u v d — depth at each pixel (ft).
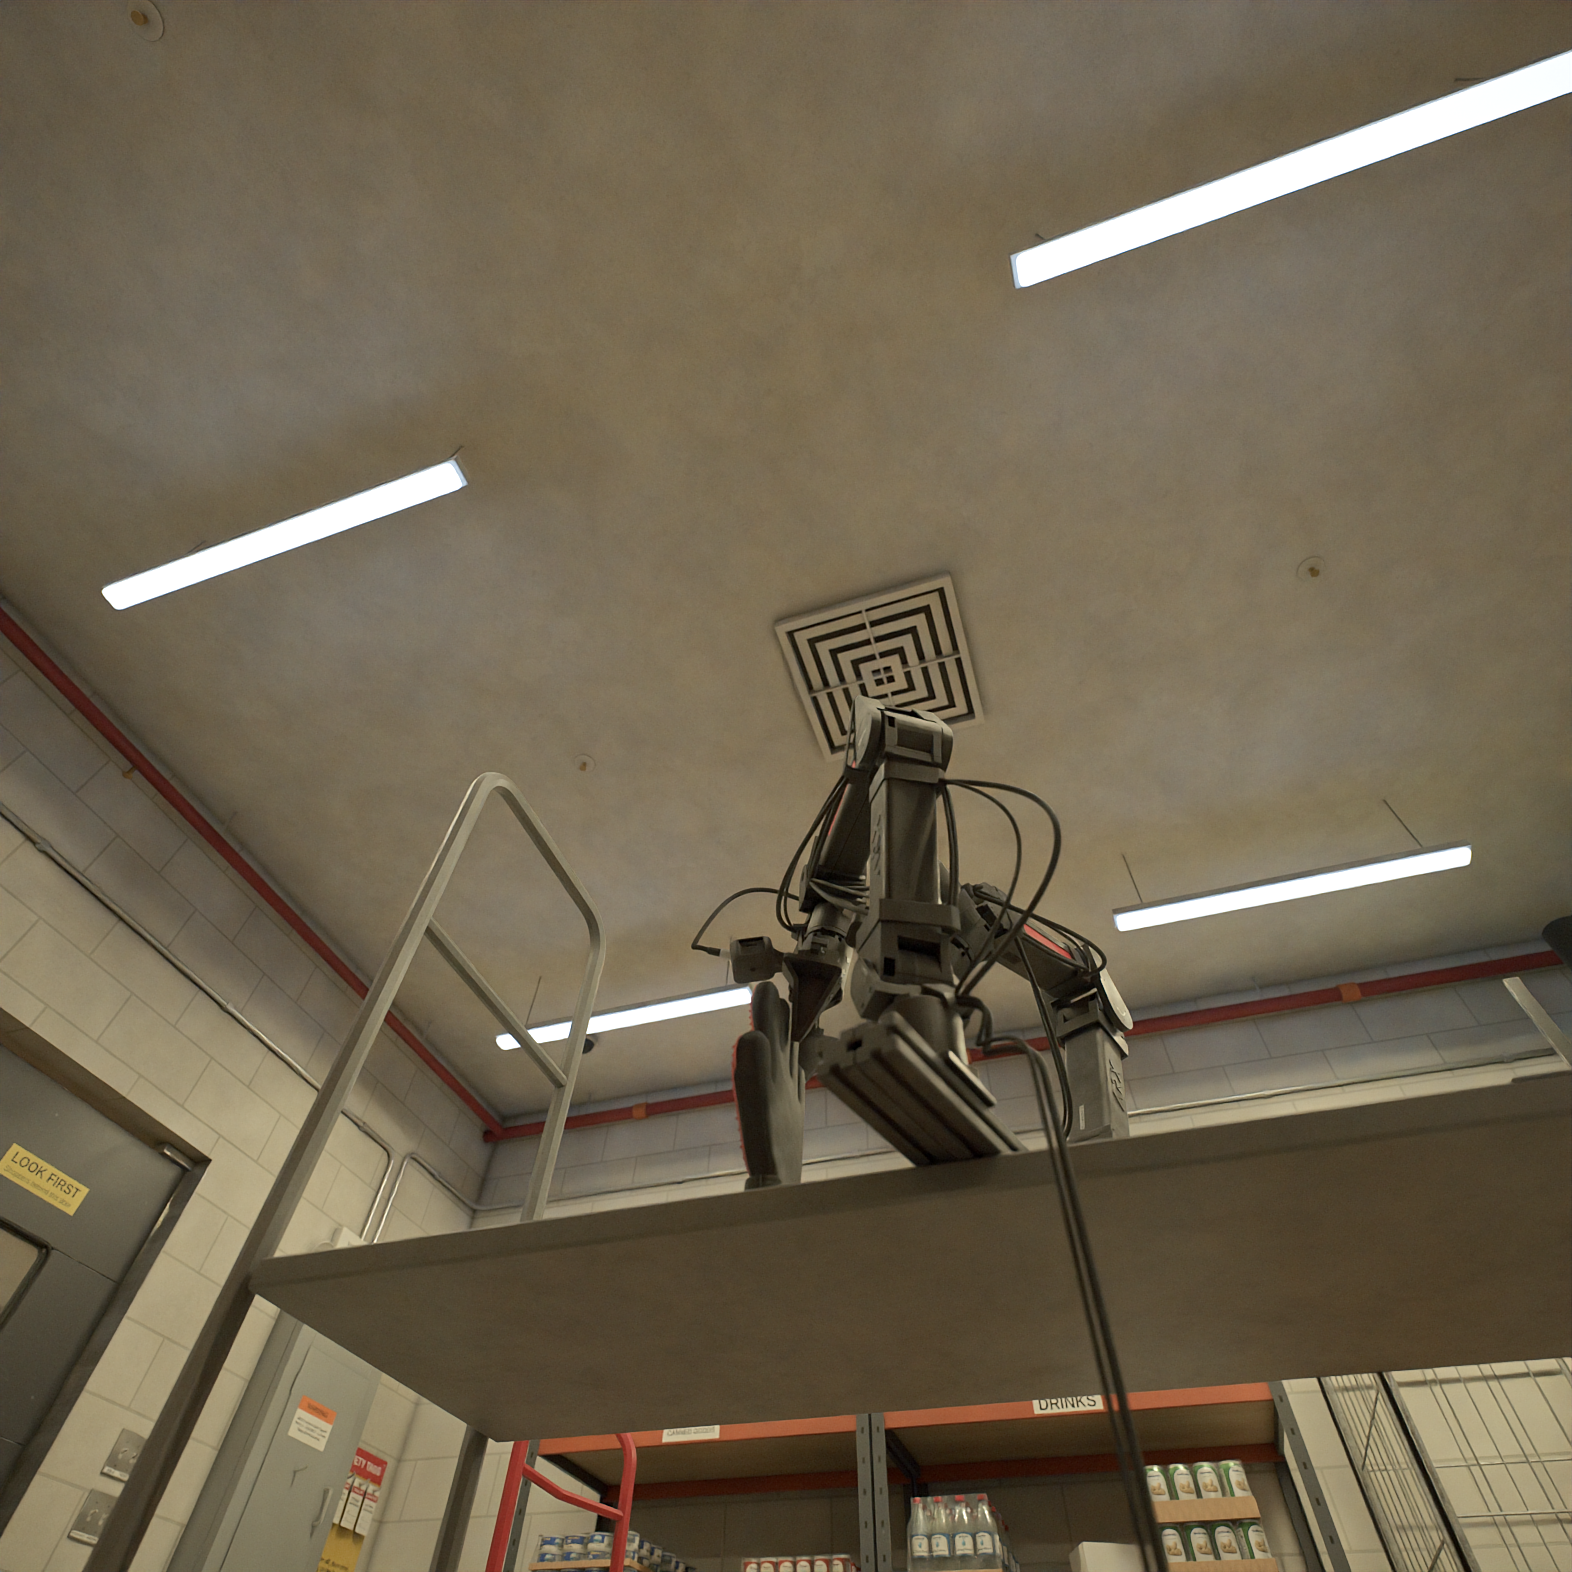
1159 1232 1.989
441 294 7.863
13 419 8.645
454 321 7.996
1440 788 10.961
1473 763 10.714
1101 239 6.457
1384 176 7.157
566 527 9.171
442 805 11.576
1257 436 8.428
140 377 8.369
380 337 8.095
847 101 6.949
